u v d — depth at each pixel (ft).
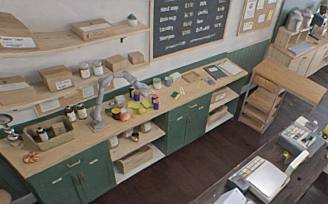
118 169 10.150
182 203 10.271
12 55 5.347
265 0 11.967
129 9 7.261
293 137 9.002
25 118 6.926
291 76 12.438
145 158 10.456
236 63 13.548
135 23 7.163
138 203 9.824
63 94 6.575
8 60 5.968
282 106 16.345
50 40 5.928
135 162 10.114
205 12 9.581
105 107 8.472
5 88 5.776
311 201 11.944
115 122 8.162
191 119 10.847
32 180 6.609
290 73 12.607
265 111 13.081
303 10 14.867
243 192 7.342
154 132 10.051
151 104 9.097
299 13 13.935
